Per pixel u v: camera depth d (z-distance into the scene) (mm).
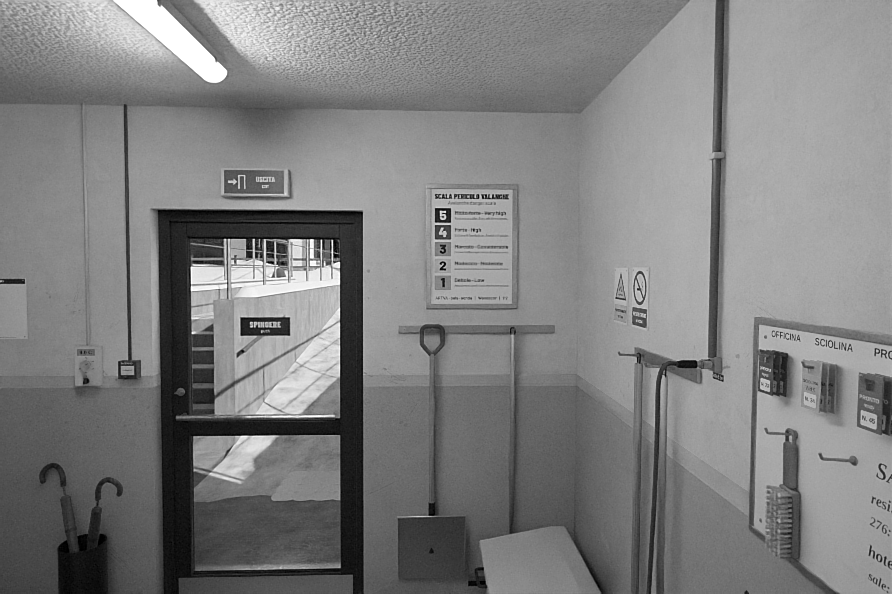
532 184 2857
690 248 1657
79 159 2755
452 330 2854
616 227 2304
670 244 1793
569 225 2873
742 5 1387
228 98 2630
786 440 1168
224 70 2137
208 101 2678
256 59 2142
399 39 1951
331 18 1791
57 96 2612
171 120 2767
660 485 1741
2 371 2778
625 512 2190
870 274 985
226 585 2967
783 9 1228
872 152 981
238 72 2284
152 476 2830
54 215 2760
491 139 2839
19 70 2272
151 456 2826
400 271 2845
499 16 1772
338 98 2623
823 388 1039
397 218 2834
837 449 1041
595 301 2587
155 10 1607
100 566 2681
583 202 2790
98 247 2775
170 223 2876
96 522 2619
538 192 2860
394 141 2818
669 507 1795
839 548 1035
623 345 2218
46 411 2795
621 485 2236
